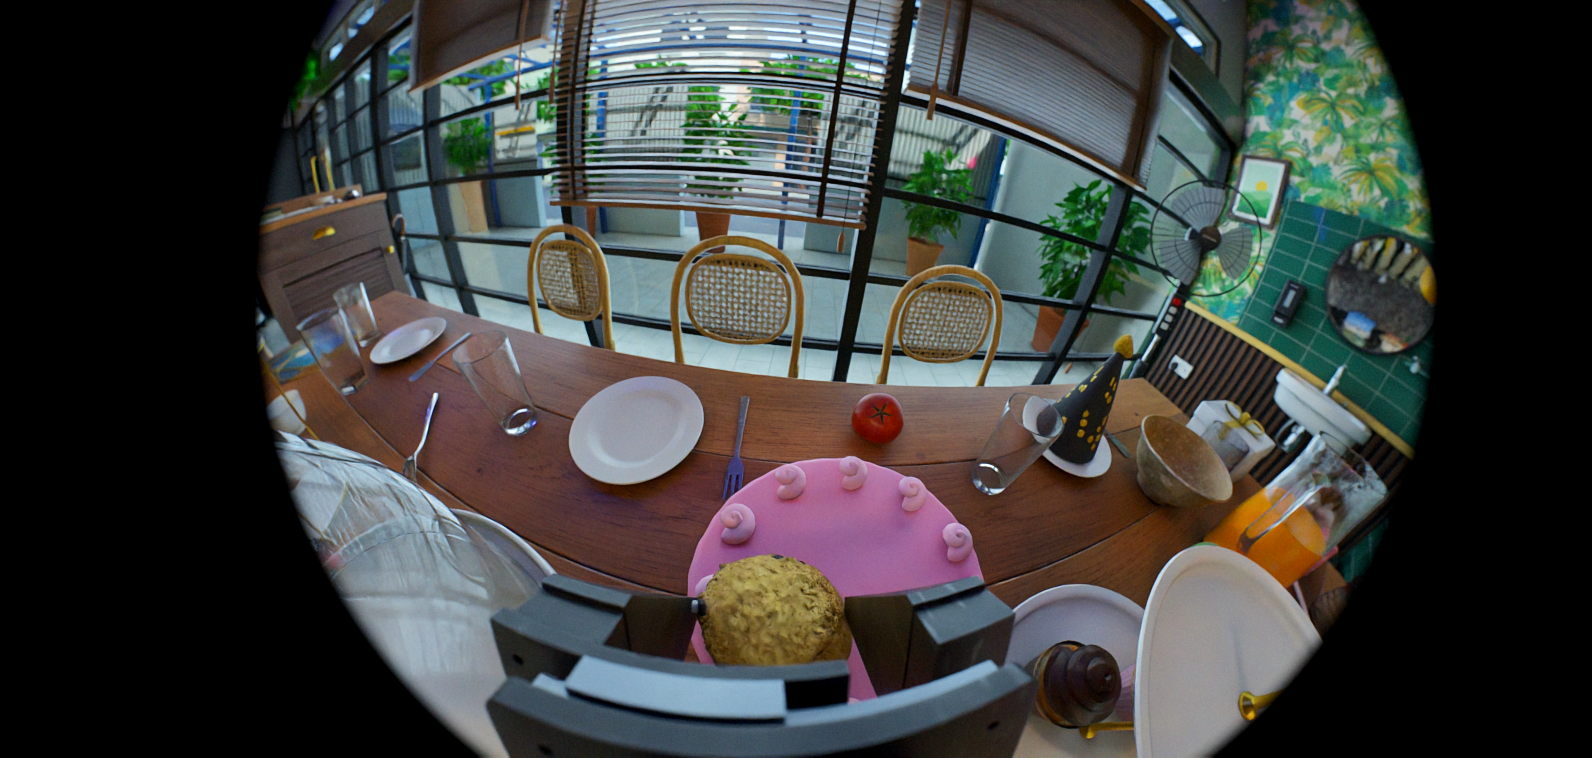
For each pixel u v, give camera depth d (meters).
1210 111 0.655
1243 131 0.657
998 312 0.785
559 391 0.274
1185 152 1.156
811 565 0.123
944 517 0.171
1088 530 0.207
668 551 0.166
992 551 0.201
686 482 0.232
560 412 0.248
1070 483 0.271
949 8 0.533
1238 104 0.630
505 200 2.919
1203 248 0.561
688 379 0.367
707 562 0.120
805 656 0.068
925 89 0.635
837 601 0.102
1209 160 0.986
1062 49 0.569
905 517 0.170
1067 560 0.180
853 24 0.556
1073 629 0.113
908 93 0.662
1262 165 0.593
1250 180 0.682
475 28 0.319
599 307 0.679
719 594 0.085
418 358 0.187
